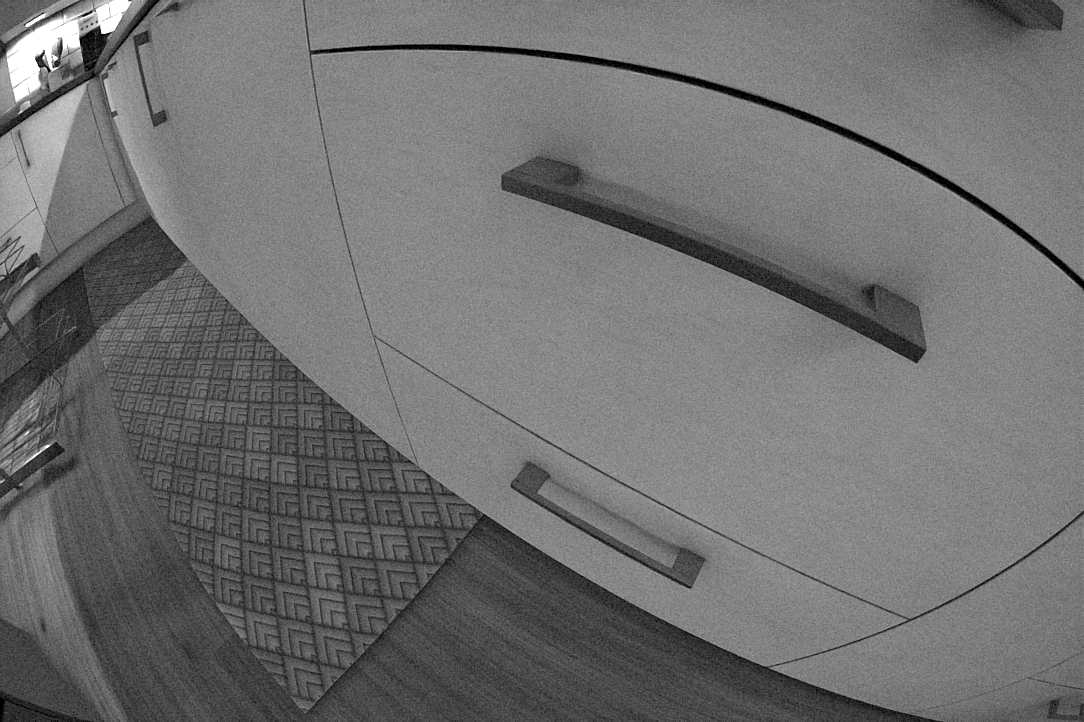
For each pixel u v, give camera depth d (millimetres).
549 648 579
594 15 143
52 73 896
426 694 511
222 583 579
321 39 230
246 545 647
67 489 622
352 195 317
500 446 422
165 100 501
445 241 284
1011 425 117
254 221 490
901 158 116
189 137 501
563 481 390
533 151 203
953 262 112
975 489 143
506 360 325
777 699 481
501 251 259
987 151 82
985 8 53
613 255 214
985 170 87
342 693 492
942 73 80
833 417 186
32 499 559
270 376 945
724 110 141
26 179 876
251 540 656
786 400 200
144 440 767
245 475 753
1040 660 119
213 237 693
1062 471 97
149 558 579
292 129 313
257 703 443
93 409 811
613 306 234
